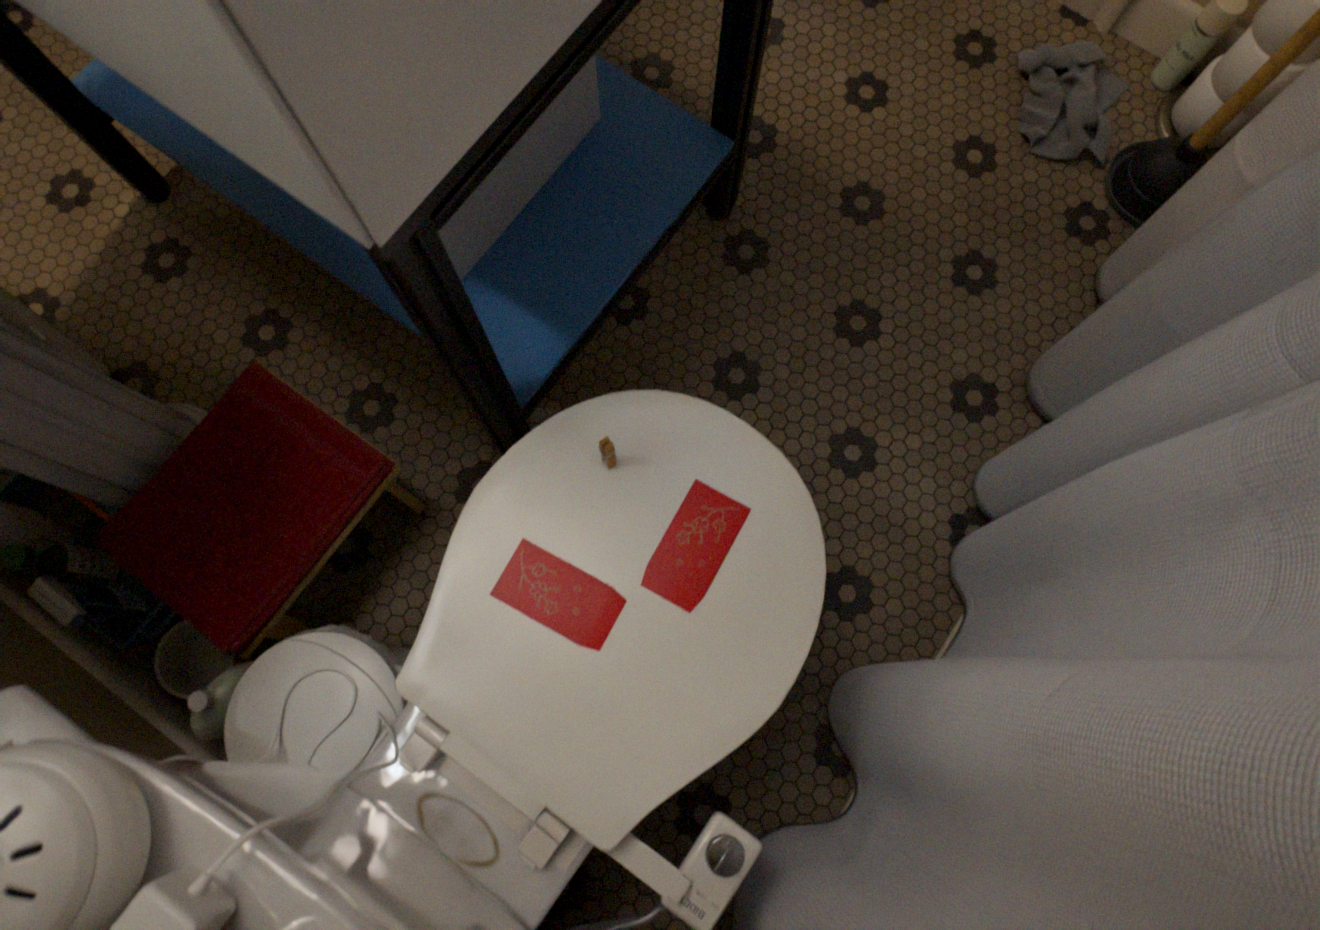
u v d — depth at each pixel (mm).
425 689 828
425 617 846
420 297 724
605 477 885
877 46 1547
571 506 877
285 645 972
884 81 1529
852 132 1502
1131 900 517
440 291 769
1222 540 693
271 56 421
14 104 1500
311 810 542
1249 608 641
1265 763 393
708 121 1506
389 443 1354
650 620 849
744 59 1071
